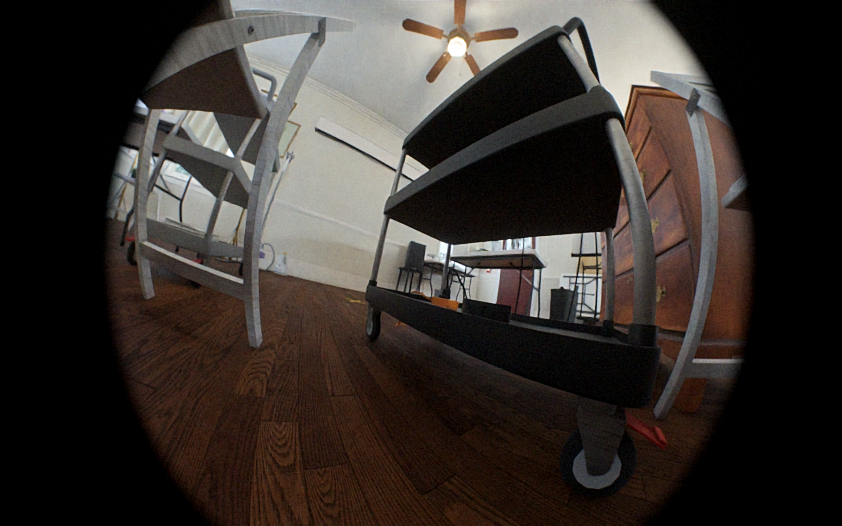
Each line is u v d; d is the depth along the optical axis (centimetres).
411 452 17.2
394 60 166.9
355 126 251.8
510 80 35.2
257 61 115.4
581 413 11.9
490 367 54.9
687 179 16.9
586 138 18.1
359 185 264.6
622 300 59.0
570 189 30.4
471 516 8.5
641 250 10.6
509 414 27.8
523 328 19.1
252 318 25.6
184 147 22.8
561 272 303.3
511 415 27.5
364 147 255.1
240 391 14.4
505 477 13.2
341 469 11.8
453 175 38.5
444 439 20.6
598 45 71.1
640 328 9.3
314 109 202.0
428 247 359.2
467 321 26.2
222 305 35.4
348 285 254.3
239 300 46.8
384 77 194.3
